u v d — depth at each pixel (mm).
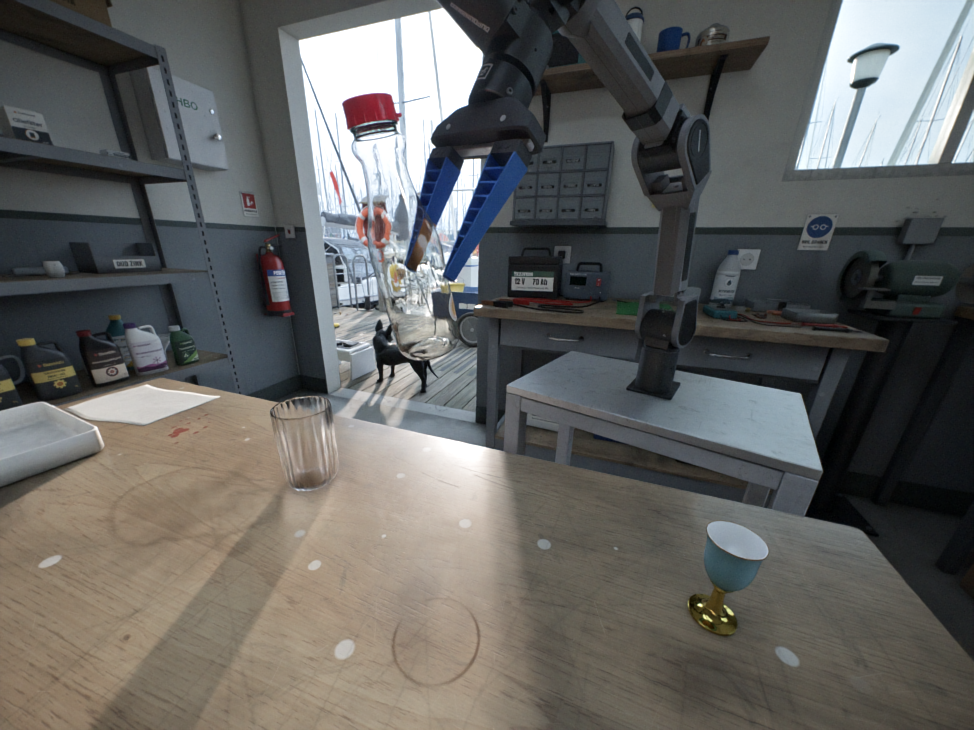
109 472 463
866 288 1247
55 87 1444
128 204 1705
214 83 1970
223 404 662
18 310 1435
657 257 610
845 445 1488
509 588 316
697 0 1377
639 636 279
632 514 407
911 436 1527
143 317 1820
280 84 2094
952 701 242
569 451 1026
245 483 447
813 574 336
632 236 1702
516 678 250
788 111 1384
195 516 392
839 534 384
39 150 1173
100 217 1620
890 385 1536
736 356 1200
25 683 242
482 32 325
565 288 1699
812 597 313
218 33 1954
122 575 321
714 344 1249
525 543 364
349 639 273
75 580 316
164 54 1436
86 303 1617
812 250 1488
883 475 1634
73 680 244
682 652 268
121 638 270
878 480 1657
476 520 394
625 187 1651
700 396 672
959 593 1228
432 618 289
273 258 2280
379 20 1913
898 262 1276
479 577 326
